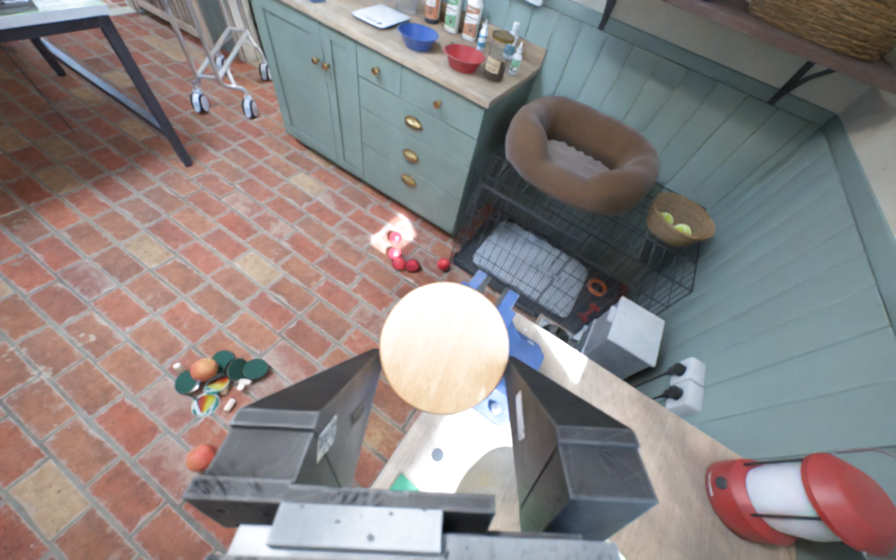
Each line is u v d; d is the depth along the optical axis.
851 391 0.552
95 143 1.790
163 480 1.048
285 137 2.132
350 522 0.075
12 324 1.215
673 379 0.954
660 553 0.452
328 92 1.598
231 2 2.250
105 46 2.316
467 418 0.505
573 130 1.371
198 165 1.845
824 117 1.089
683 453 0.541
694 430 0.568
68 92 1.980
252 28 2.436
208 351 1.295
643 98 1.323
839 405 0.556
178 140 1.705
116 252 1.456
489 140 1.445
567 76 1.419
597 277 1.924
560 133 1.398
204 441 1.127
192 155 1.881
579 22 1.277
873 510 0.364
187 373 1.195
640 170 1.128
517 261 1.823
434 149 1.465
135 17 2.618
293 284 1.536
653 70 1.256
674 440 0.550
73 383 1.149
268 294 1.483
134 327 1.294
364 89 1.459
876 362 0.543
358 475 1.157
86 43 2.293
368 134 1.634
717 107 1.219
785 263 0.878
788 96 1.102
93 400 1.132
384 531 0.075
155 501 1.016
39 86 1.960
